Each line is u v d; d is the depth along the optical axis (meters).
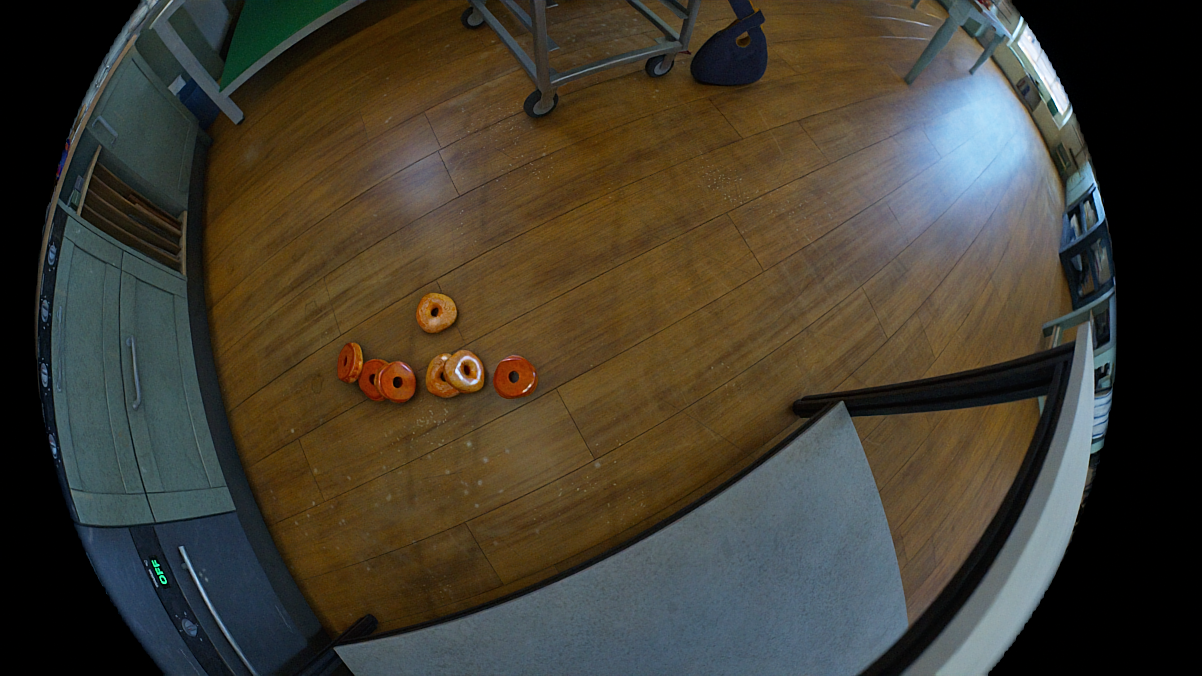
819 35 1.206
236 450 0.848
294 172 1.034
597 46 1.126
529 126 1.048
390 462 0.863
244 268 0.966
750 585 0.595
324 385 0.898
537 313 0.938
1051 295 0.980
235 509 0.669
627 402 0.898
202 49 0.944
